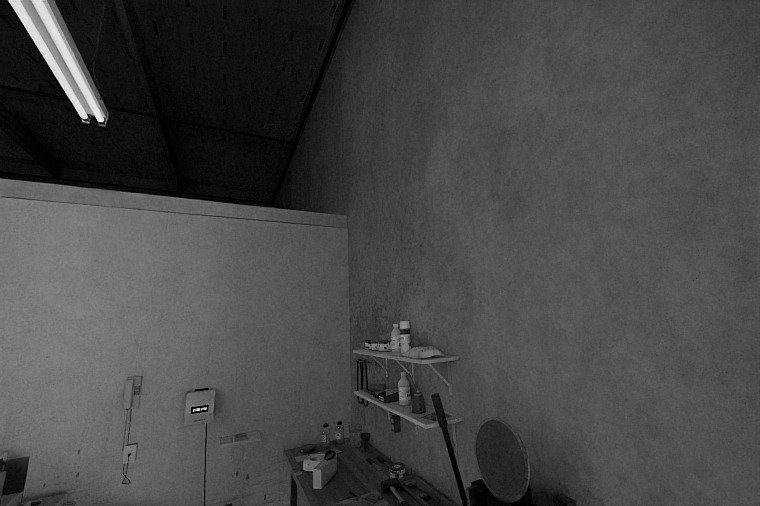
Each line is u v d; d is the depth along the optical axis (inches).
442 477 71.58
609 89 44.06
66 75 65.04
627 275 40.78
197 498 97.84
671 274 36.75
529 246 54.34
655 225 38.40
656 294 37.92
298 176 251.18
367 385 107.53
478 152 67.05
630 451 39.39
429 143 84.19
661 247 37.74
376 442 102.13
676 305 36.18
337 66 168.24
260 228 123.31
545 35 53.86
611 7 44.44
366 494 71.79
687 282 35.43
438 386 74.78
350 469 86.84
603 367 42.72
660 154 38.35
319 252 131.33
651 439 37.56
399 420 89.44
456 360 69.57
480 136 66.78
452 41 77.57
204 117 242.33
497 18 64.27
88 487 88.39
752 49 31.95
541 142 53.37
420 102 89.54
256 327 115.18
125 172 320.10
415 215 88.50
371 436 105.69
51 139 261.83
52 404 88.89
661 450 36.66
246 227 121.18
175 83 208.08
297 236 128.84
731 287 32.32
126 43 177.85
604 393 42.43
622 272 41.32
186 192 341.50
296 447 112.34
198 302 109.16
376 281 109.09
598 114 45.21
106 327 97.40
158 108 220.02
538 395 51.20
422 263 83.93
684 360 35.28
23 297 91.04
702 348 34.02
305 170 227.96
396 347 82.60
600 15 45.75
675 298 36.30
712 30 34.75
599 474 42.42
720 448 32.38
